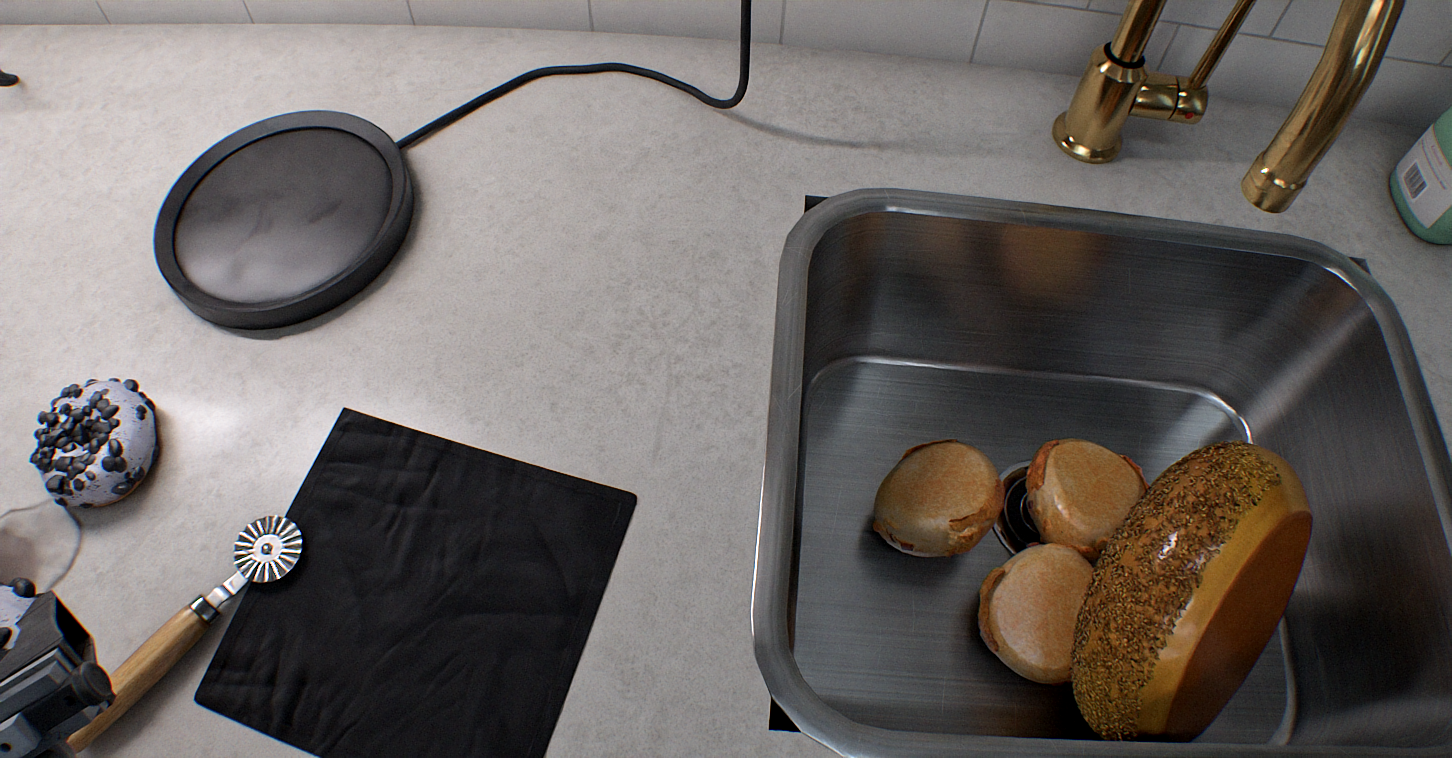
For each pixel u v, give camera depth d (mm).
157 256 558
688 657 452
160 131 652
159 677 428
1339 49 322
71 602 457
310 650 448
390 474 503
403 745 425
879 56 693
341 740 425
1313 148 352
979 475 621
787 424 522
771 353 548
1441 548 487
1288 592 501
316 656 447
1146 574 467
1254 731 584
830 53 694
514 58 689
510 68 683
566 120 652
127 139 648
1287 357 657
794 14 672
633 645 455
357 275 557
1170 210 615
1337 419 602
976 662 617
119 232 598
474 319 560
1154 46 651
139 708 428
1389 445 545
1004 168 632
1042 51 672
